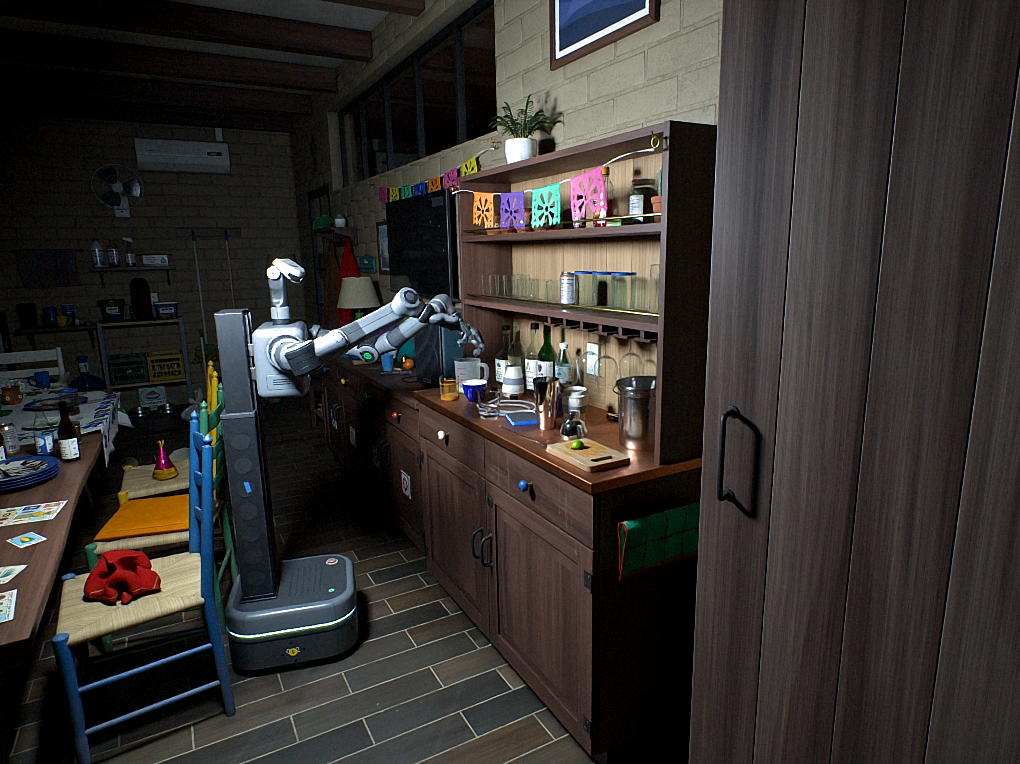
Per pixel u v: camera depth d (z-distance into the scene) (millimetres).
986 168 1045
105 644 2403
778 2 1222
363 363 3678
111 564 2012
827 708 1387
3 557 1595
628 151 1857
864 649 1311
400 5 3229
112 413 3178
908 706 1269
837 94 1178
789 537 1383
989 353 1083
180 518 2475
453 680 2243
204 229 6348
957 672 1197
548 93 2406
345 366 3730
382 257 4365
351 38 3996
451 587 2597
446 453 2471
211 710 2118
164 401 6348
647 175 1961
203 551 1956
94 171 5843
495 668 2304
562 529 1779
